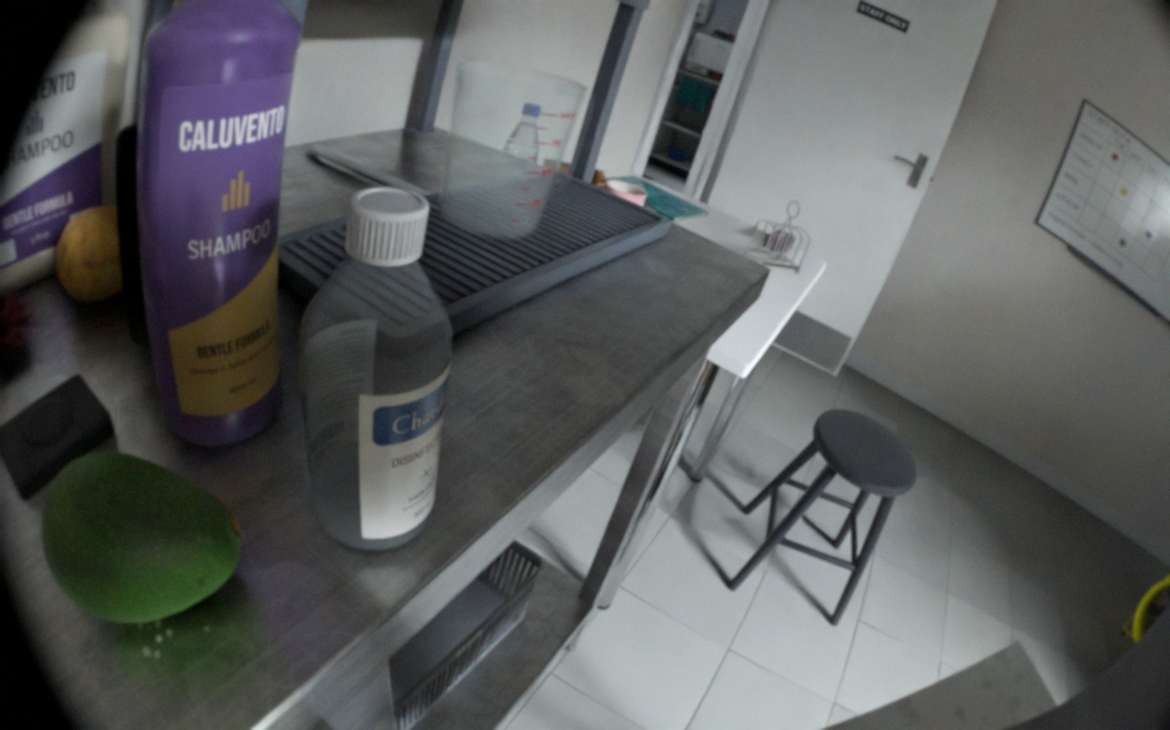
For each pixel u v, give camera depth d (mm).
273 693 178
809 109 2191
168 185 181
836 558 1381
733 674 1246
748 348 905
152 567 153
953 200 2273
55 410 209
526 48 1011
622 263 610
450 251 479
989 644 1484
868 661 1356
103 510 143
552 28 1039
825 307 2525
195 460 251
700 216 1418
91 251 271
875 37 1947
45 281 298
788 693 1230
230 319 233
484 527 289
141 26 370
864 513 1880
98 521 140
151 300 212
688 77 4508
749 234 1419
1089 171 1874
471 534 282
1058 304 2182
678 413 833
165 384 237
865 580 1613
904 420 2516
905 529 1865
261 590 213
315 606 219
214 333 230
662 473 1074
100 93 270
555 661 1162
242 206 210
